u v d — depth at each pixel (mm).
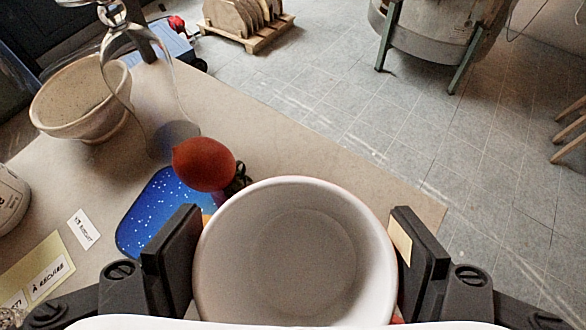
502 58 1697
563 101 1464
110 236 290
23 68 1139
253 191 104
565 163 1218
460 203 1138
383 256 98
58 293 254
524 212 1091
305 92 1526
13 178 297
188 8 2151
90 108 392
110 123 340
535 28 1797
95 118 304
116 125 367
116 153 354
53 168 345
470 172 1218
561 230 1032
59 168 344
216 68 1674
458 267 72
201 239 101
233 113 381
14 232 293
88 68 375
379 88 1530
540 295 901
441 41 1258
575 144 1094
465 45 1246
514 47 1775
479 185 1179
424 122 1389
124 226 293
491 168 1224
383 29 1439
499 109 1432
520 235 1037
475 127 1364
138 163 343
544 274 941
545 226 1048
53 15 1698
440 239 1059
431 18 1187
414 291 82
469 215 1105
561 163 1220
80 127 298
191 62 1534
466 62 1288
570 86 1539
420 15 1208
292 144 349
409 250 88
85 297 67
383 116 1417
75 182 331
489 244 1029
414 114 1420
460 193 1163
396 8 1260
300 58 1692
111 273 71
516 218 1079
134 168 339
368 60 1668
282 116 375
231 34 1729
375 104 1464
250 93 1538
